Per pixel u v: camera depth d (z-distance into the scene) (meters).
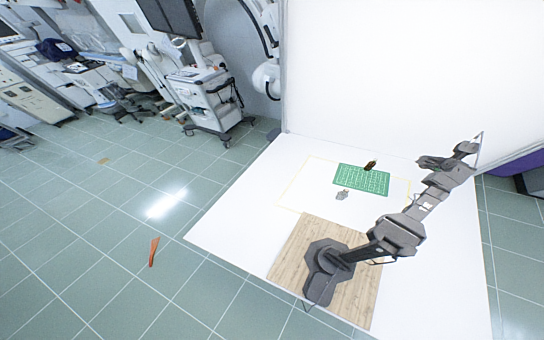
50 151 2.473
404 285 0.675
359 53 0.709
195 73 1.729
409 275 0.695
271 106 2.531
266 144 2.343
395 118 0.894
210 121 2.136
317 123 1.140
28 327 1.205
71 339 1.154
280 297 1.246
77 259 1.487
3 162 2.366
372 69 0.741
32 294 1.334
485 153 0.868
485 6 0.492
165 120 2.859
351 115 0.983
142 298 1.283
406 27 0.590
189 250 1.490
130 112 2.818
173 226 1.640
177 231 1.606
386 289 0.669
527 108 0.651
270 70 1.471
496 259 1.335
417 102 0.785
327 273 0.692
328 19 0.653
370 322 0.598
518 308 1.146
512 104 0.658
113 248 1.534
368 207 0.896
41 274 1.423
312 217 0.858
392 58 0.680
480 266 0.703
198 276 1.358
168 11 1.316
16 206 1.879
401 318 0.613
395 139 1.008
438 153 0.976
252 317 1.182
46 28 2.633
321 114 1.061
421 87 0.727
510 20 0.495
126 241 1.568
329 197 0.946
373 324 0.607
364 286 0.665
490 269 1.294
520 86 0.606
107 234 1.620
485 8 0.494
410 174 1.020
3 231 1.692
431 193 0.452
